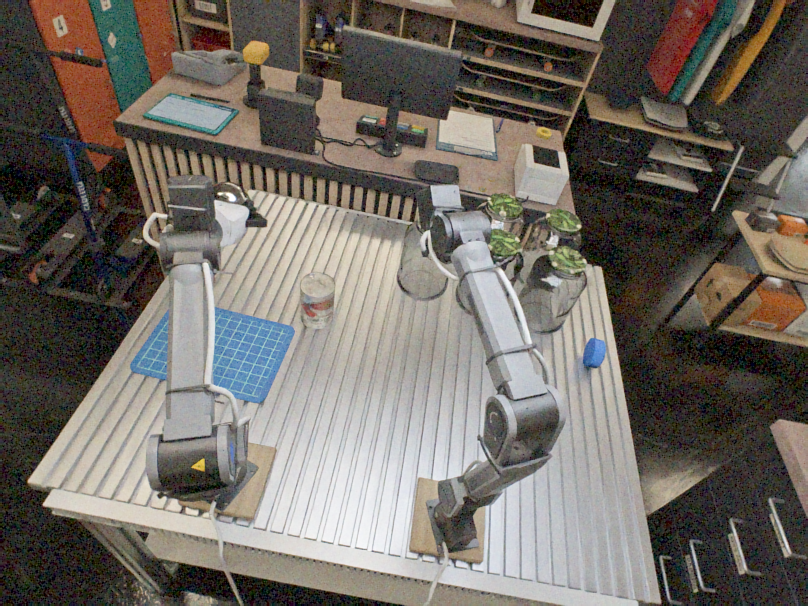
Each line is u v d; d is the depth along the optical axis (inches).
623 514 39.82
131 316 85.85
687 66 114.39
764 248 89.47
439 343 48.30
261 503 35.69
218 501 34.39
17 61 84.99
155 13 110.88
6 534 61.48
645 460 84.37
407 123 72.73
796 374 104.68
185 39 124.43
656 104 137.35
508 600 35.72
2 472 66.04
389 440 41.21
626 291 113.03
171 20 118.98
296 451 38.72
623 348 100.98
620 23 127.38
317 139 65.50
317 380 43.27
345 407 41.99
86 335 81.86
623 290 113.08
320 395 42.34
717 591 51.96
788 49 107.44
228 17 119.13
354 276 52.28
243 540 33.98
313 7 124.68
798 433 46.68
